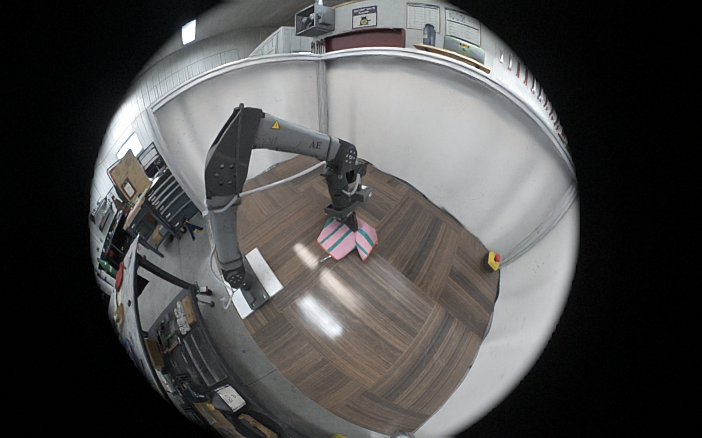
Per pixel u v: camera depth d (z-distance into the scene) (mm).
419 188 637
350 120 680
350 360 254
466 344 207
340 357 261
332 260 438
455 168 419
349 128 727
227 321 785
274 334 293
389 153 633
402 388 171
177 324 426
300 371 228
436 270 400
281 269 416
